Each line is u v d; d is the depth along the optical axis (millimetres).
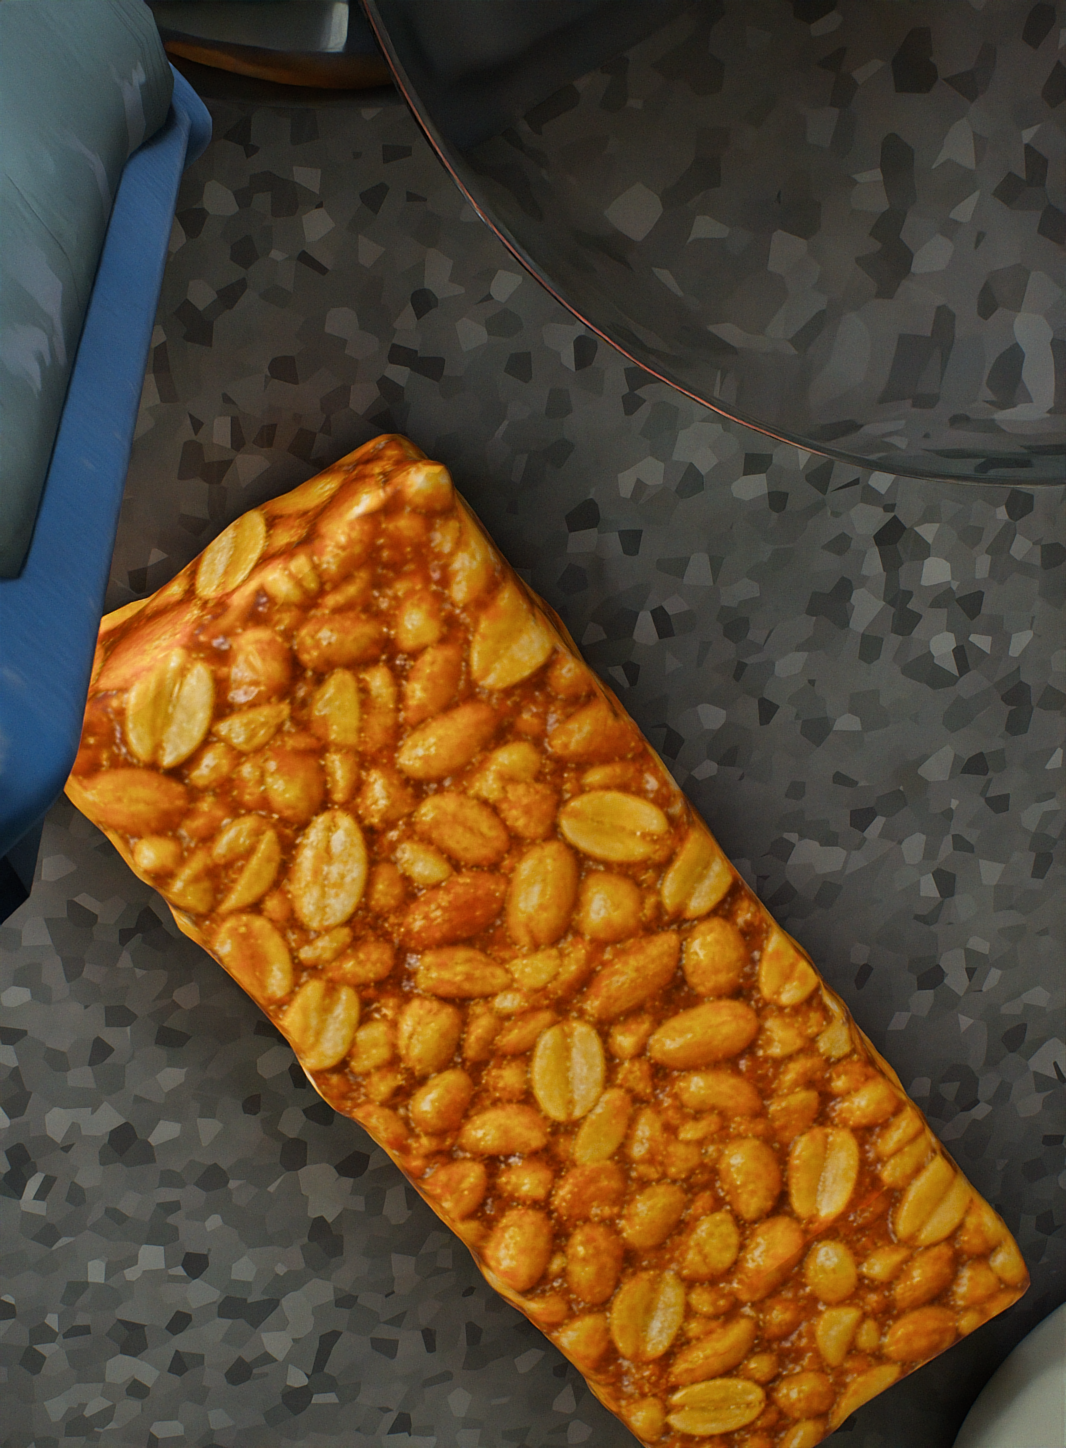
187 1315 377
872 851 377
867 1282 382
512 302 340
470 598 335
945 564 365
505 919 351
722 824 370
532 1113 361
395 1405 389
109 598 341
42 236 65
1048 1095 397
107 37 78
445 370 341
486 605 336
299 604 331
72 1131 364
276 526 334
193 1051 364
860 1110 372
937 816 378
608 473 350
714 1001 362
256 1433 385
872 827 376
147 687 330
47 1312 372
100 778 333
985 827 380
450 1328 387
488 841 346
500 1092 359
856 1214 377
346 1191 376
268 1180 373
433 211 334
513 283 339
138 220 74
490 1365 390
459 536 333
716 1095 366
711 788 368
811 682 367
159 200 77
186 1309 376
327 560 330
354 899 345
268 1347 381
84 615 55
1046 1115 398
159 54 82
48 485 58
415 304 338
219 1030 364
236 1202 373
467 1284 385
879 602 365
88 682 53
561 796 347
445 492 331
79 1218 368
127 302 69
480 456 346
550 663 341
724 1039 364
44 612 53
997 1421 402
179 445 337
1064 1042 395
